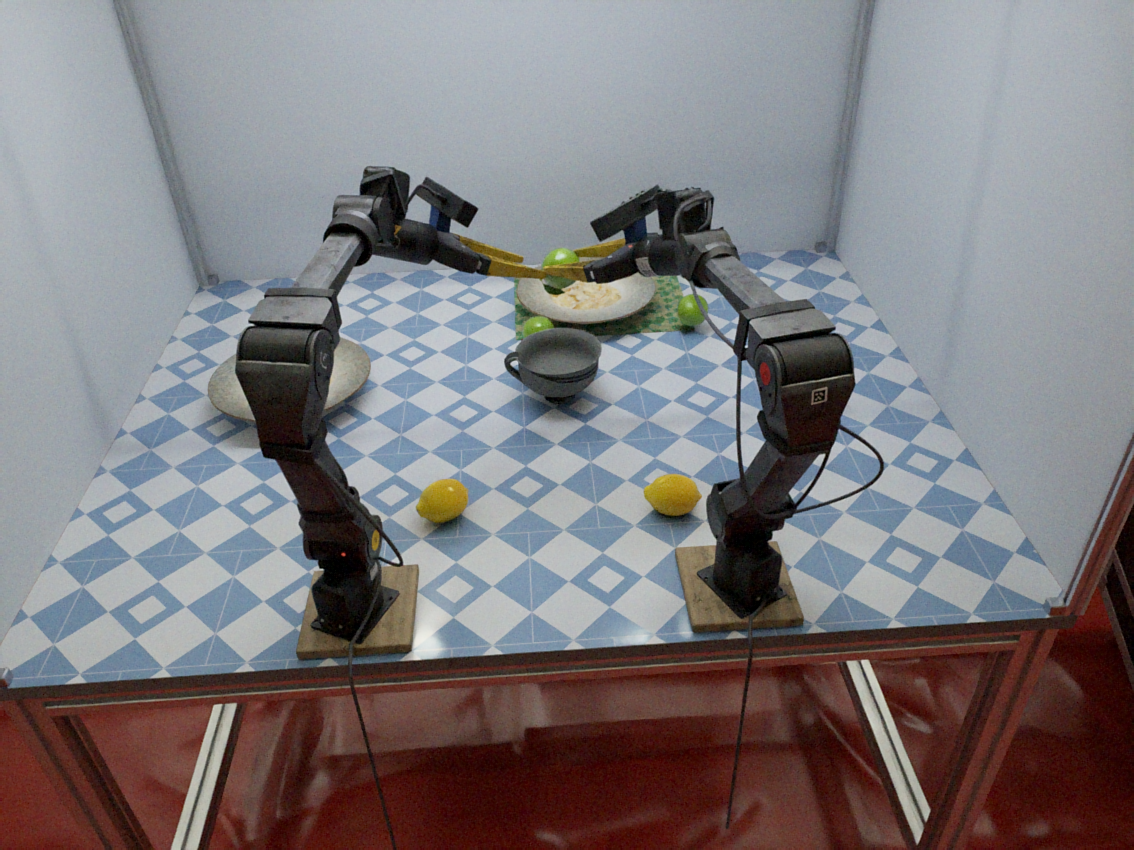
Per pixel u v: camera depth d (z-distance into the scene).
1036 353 1.253
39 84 1.386
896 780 1.729
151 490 1.448
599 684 2.199
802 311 0.955
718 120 1.875
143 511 1.408
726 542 1.154
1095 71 1.091
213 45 1.733
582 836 1.895
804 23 1.774
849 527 1.333
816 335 0.952
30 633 1.217
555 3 1.725
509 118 1.847
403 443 1.527
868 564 1.273
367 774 2.024
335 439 1.541
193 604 1.250
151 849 1.474
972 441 1.452
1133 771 1.978
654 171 1.931
